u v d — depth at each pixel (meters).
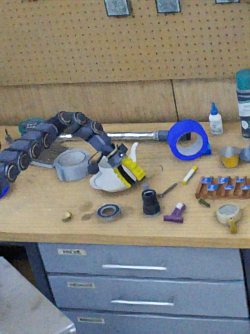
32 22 2.636
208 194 2.317
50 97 2.803
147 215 2.290
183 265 2.260
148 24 2.529
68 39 2.636
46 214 2.394
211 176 2.374
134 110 2.741
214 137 2.583
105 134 2.302
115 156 2.289
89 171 2.239
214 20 2.462
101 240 2.278
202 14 2.461
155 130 2.686
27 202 2.466
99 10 2.547
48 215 2.388
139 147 2.615
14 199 2.493
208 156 2.498
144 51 2.586
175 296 2.334
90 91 2.746
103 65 2.655
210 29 2.482
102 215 2.309
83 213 2.365
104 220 2.298
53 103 2.814
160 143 2.612
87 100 2.770
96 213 2.322
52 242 2.333
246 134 2.522
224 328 2.353
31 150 2.081
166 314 2.403
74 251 2.341
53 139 2.176
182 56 2.560
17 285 2.201
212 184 2.329
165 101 2.689
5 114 2.896
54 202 2.440
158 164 2.511
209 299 2.305
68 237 2.305
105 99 2.748
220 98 2.627
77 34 2.616
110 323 2.469
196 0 2.441
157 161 2.526
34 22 2.634
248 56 2.498
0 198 2.512
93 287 2.401
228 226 2.191
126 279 2.350
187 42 2.528
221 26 2.467
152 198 2.263
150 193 2.290
